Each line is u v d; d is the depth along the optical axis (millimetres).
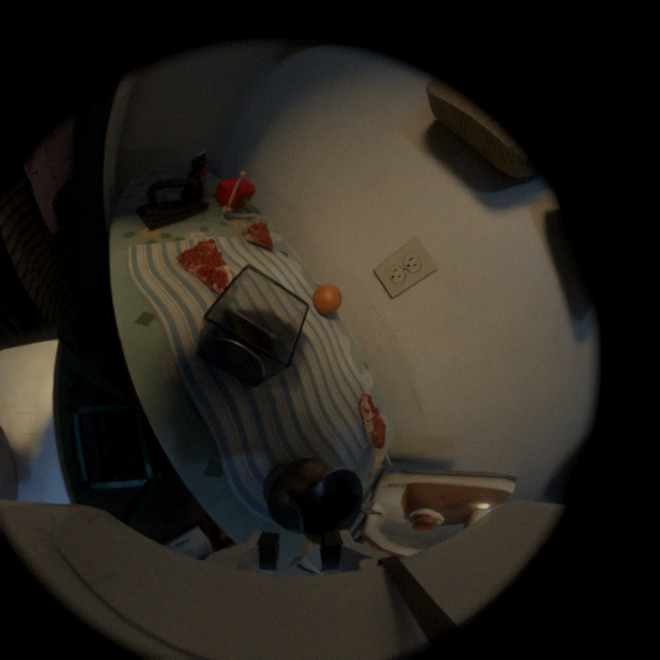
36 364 104
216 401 180
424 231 194
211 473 154
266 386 215
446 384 260
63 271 267
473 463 217
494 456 169
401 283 268
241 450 175
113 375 769
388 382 370
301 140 229
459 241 153
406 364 322
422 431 327
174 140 252
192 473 145
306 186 305
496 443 168
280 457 192
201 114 187
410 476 222
